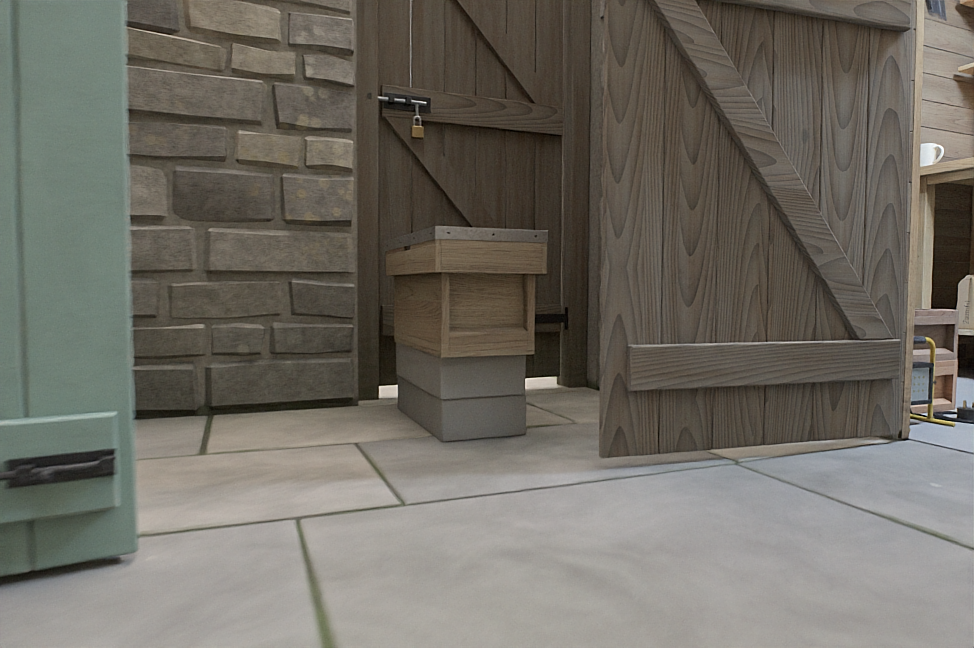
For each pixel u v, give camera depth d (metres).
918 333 1.817
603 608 0.697
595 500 1.057
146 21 1.643
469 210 2.115
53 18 0.725
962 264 2.885
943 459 1.311
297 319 1.842
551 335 2.279
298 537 0.903
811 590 0.736
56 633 0.633
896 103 1.394
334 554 0.835
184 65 1.692
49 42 0.724
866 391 1.414
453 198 2.091
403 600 0.713
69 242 0.746
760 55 1.289
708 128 1.264
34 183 0.724
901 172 1.408
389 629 0.651
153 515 0.969
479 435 1.481
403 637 0.636
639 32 1.211
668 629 0.653
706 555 0.837
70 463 0.739
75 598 0.706
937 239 2.808
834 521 0.958
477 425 1.478
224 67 1.732
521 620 0.671
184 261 1.712
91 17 0.745
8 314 0.718
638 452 1.260
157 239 1.682
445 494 1.083
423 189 2.073
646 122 1.225
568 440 1.475
